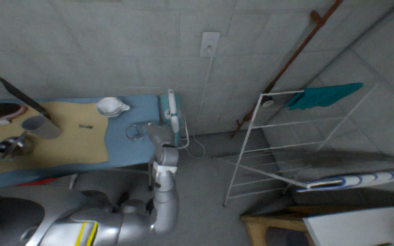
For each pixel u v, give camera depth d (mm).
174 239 1290
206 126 1592
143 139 722
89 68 797
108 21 639
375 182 654
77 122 730
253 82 1115
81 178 1421
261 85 1164
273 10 722
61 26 637
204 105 1251
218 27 731
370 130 953
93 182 1415
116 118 762
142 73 870
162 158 422
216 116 1446
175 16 658
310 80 1237
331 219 668
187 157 1614
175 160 431
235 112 1447
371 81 932
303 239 1125
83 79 847
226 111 1400
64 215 383
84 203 445
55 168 635
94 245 368
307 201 1400
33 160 640
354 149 1030
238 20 721
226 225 1376
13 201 372
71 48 707
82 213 385
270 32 806
